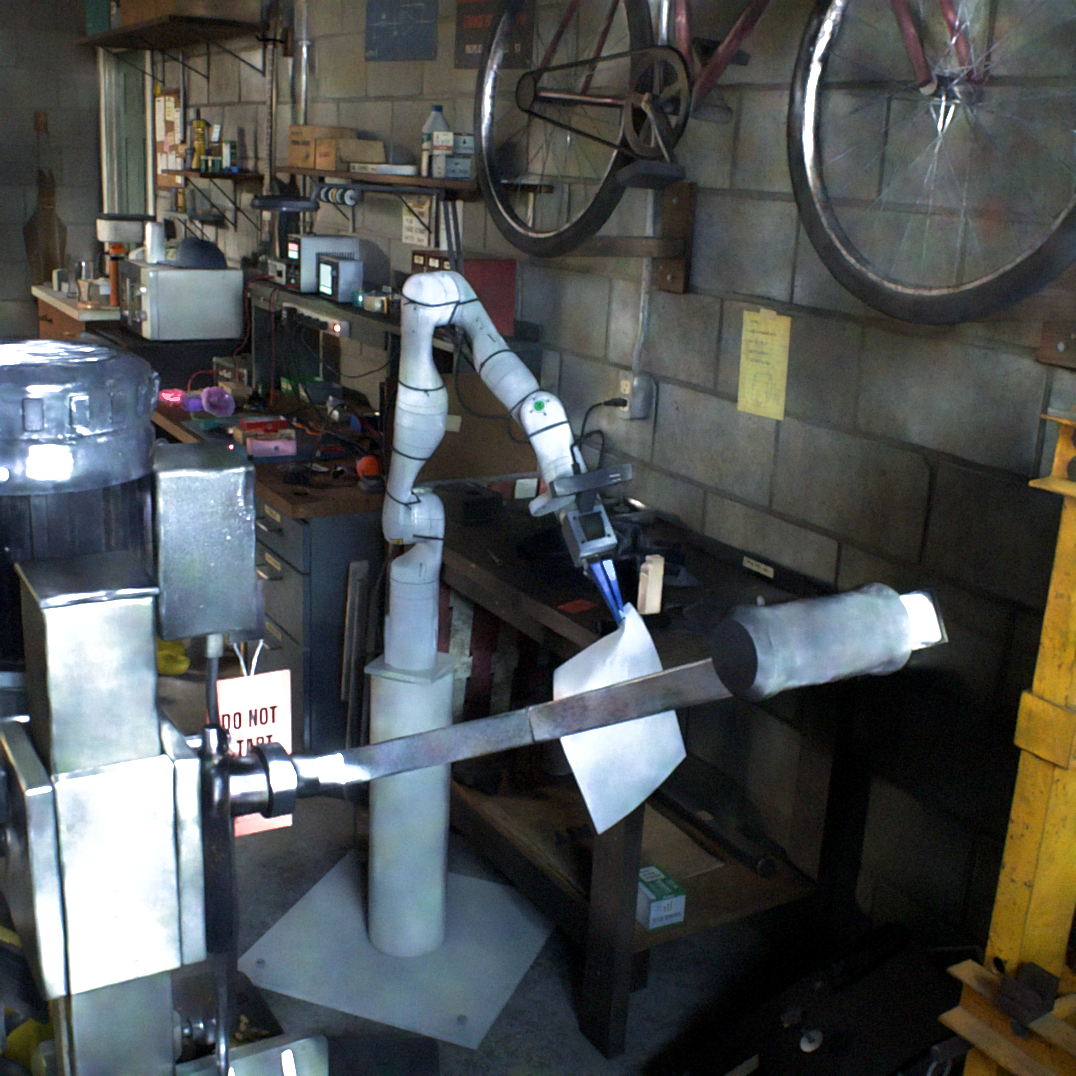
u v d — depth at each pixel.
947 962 2.217
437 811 2.539
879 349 2.303
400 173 3.607
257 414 4.020
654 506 2.940
